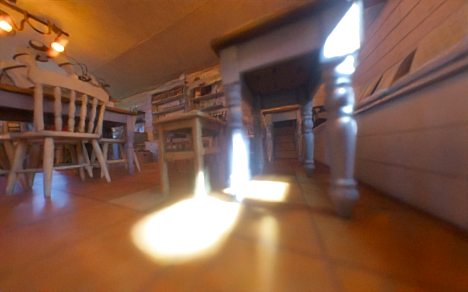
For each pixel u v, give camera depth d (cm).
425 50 71.6
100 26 196.3
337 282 23.6
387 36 115.1
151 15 181.9
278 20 46.6
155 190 85.5
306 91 96.6
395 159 55.3
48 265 30.4
